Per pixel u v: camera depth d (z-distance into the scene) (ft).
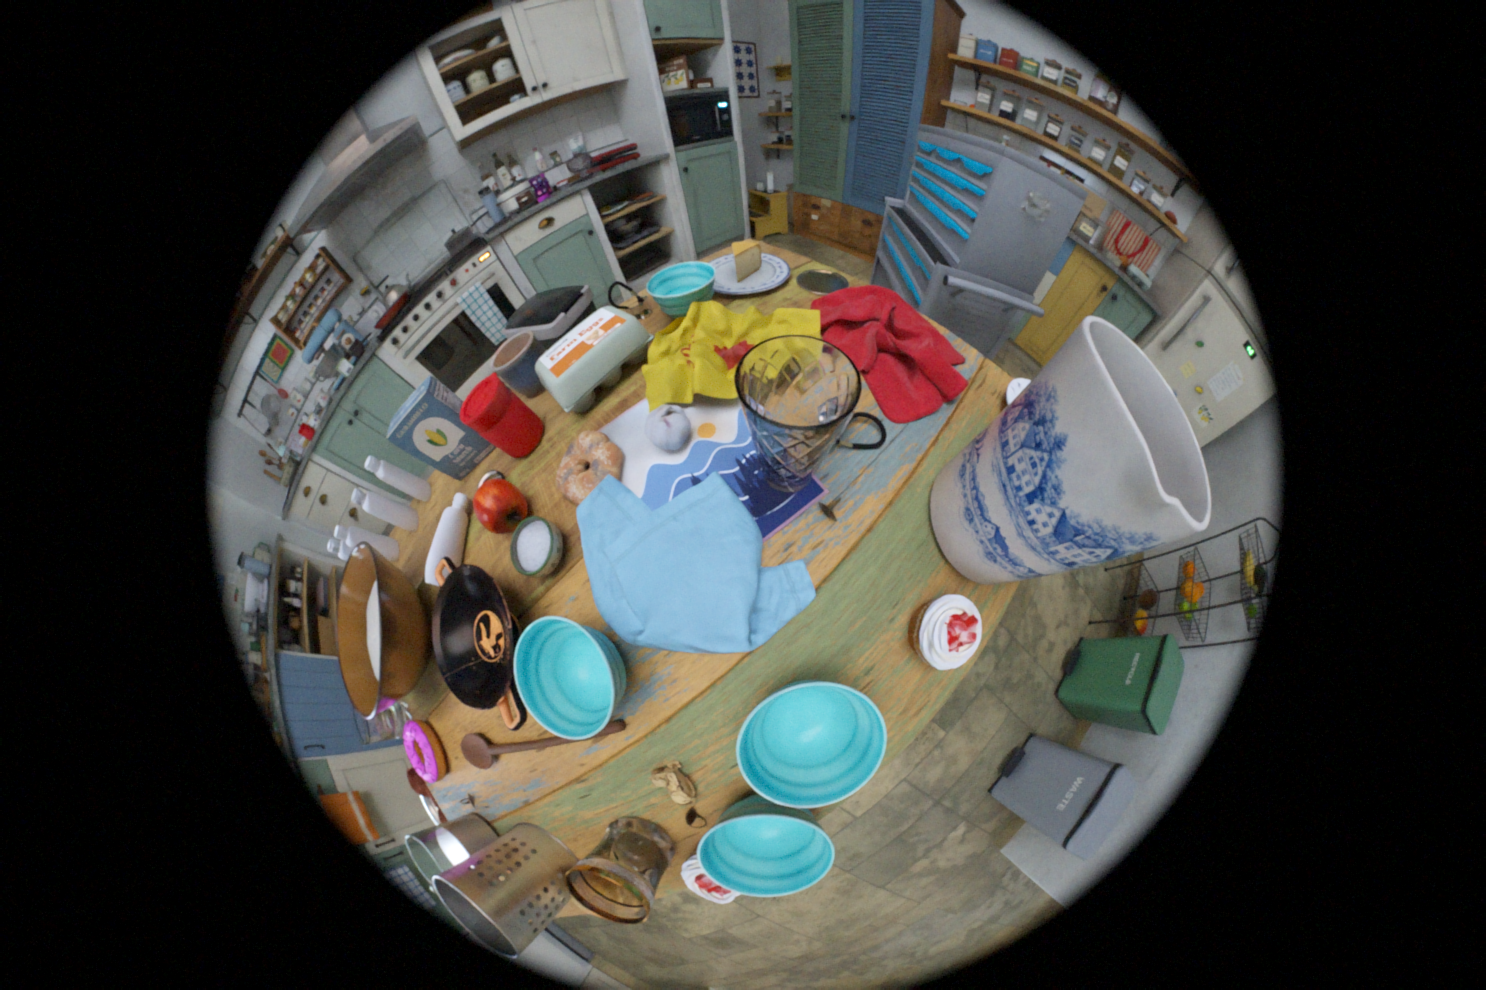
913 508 0.891
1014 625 2.558
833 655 0.737
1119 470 0.219
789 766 0.529
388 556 0.882
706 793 0.569
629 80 2.045
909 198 2.250
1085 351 0.260
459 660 0.627
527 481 1.064
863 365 1.110
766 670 0.737
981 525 0.596
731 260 1.559
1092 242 1.706
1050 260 1.188
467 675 0.604
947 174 1.369
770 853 0.403
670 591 0.771
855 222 5.121
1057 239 1.005
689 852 0.453
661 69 2.031
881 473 0.953
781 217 6.184
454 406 0.892
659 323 1.386
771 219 6.132
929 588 0.780
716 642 0.717
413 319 2.377
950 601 0.643
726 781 0.588
